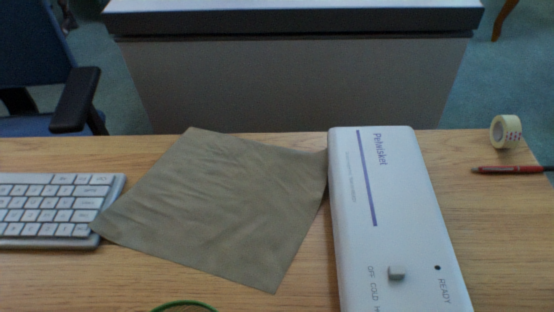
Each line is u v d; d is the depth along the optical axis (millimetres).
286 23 727
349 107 886
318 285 476
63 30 2212
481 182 580
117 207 554
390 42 757
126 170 614
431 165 605
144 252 511
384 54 778
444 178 587
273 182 588
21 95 1166
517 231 521
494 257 496
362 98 865
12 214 536
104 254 512
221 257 504
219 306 461
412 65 796
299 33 755
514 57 2074
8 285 486
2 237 519
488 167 587
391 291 399
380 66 800
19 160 635
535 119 1735
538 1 2506
